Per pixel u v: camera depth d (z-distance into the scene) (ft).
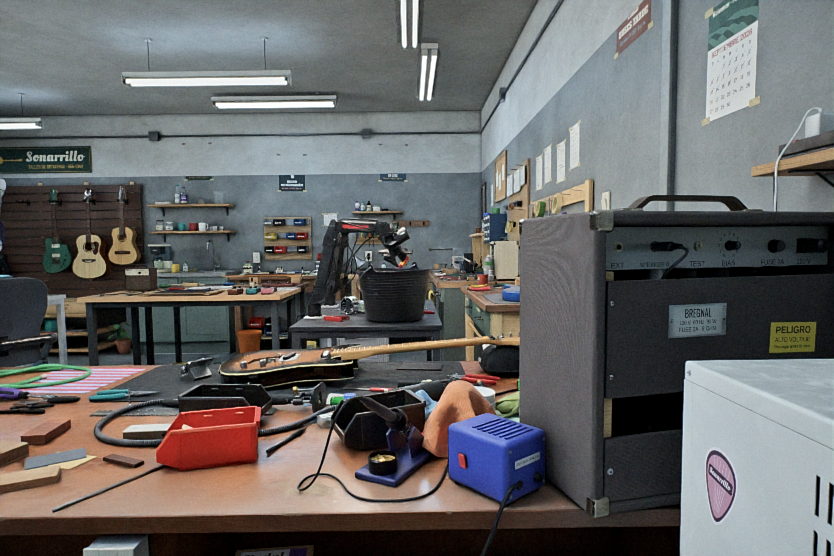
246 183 19.938
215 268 19.885
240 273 20.127
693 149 5.043
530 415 2.903
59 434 3.622
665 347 2.389
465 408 3.146
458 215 20.048
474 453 2.649
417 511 2.517
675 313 2.387
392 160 19.890
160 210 20.000
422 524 2.519
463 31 12.495
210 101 18.116
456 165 19.911
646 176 6.052
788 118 3.775
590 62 7.863
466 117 19.785
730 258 2.669
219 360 17.892
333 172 19.915
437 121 19.792
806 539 1.388
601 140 7.454
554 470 2.662
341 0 10.855
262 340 20.367
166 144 19.822
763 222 2.475
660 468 2.425
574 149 8.672
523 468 2.581
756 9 4.104
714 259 2.646
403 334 7.208
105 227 20.039
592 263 2.285
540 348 2.768
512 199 13.648
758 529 1.582
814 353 2.607
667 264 2.580
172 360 17.988
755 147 4.139
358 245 20.117
